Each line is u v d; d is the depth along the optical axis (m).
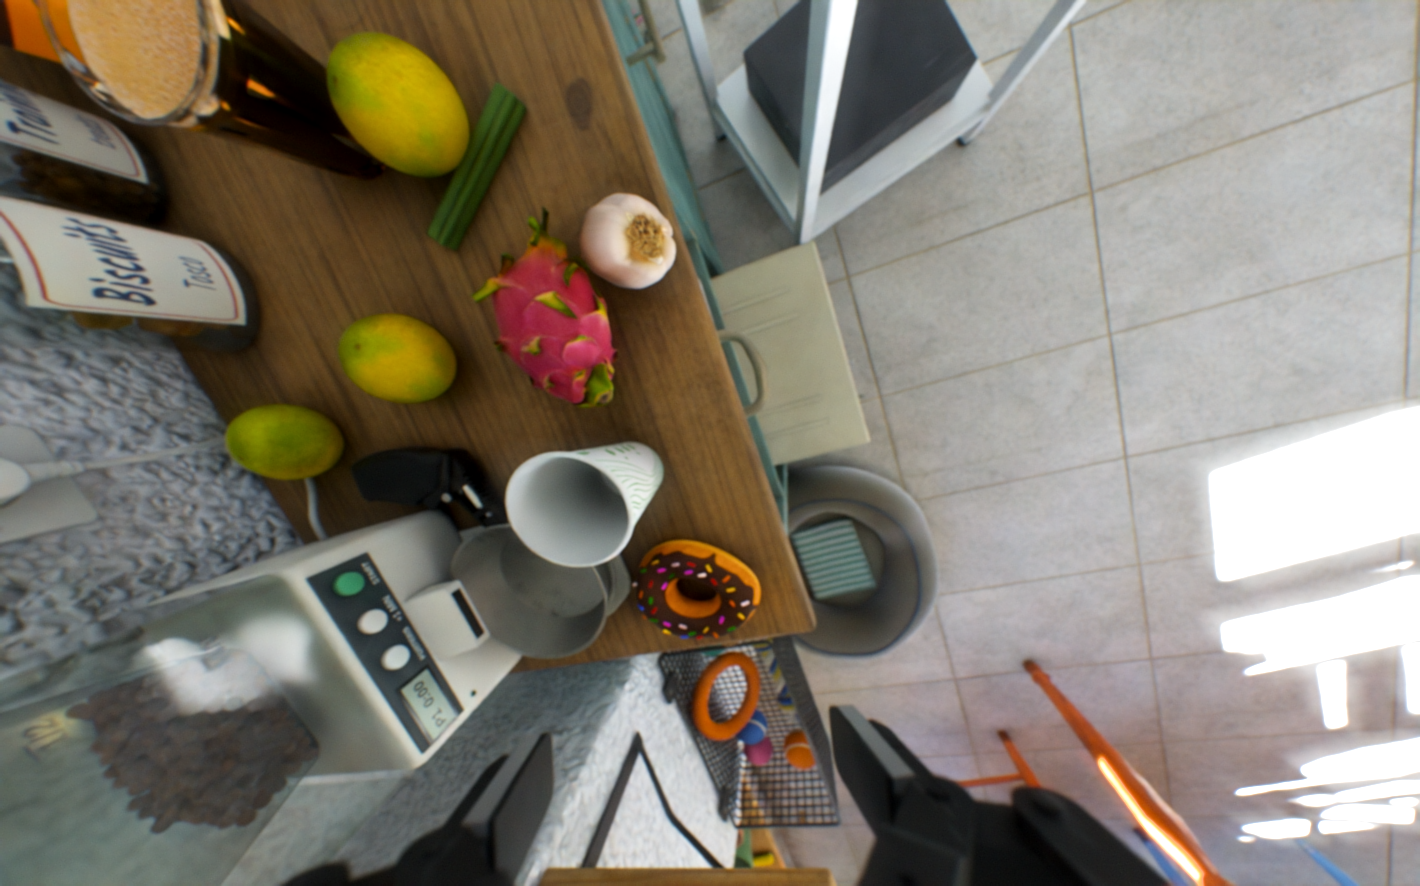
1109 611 1.110
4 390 0.303
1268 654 1.072
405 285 0.329
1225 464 0.962
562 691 0.549
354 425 0.378
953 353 0.991
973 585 1.154
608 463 0.242
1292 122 0.779
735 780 0.741
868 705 1.335
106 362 0.353
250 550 0.403
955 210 0.908
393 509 0.400
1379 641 1.017
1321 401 0.896
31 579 0.291
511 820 0.093
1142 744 1.209
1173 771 1.217
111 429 0.344
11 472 0.265
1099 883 0.063
